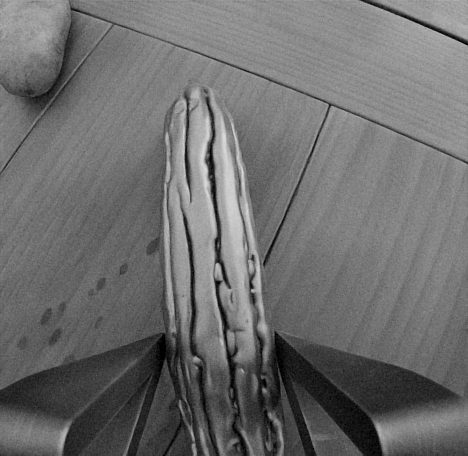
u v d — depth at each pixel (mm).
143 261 152
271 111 184
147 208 163
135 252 154
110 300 145
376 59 197
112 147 178
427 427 50
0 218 162
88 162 174
